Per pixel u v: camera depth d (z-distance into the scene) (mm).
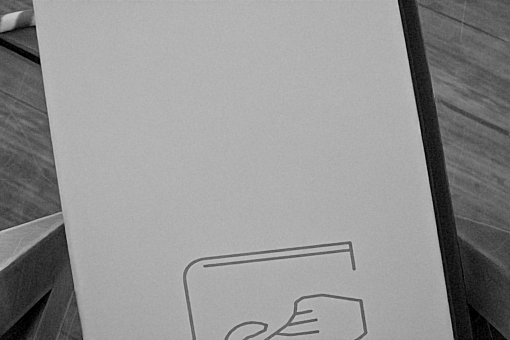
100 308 120
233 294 120
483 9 287
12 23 285
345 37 121
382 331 119
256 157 121
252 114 121
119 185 121
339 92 121
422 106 120
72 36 122
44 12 122
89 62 122
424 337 119
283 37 121
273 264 120
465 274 122
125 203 121
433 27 285
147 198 121
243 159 121
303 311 120
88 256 121
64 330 257
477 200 266
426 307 119
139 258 120
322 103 121
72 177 121
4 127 279
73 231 121
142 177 121
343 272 120
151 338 120
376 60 121
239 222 120
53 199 270
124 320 120
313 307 120
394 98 120
